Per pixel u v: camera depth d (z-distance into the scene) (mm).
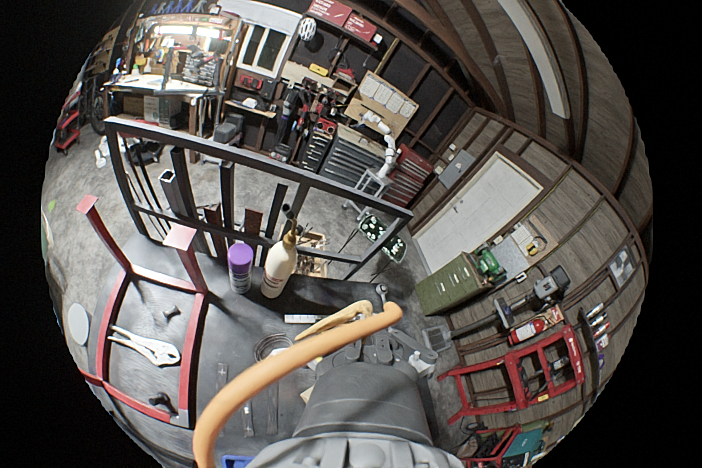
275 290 463
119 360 127
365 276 1957
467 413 984
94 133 798
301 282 604
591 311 501
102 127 945
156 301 299
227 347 343
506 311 1114
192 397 203
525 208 1479
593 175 789
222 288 443
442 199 2752
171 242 218
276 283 428
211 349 316
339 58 1817
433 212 2930
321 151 2299
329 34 1558
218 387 258
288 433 248
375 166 2526
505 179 1839
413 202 3464
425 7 1294
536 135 1365
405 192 2970
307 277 631
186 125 1697
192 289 370
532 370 871
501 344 1331
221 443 151
